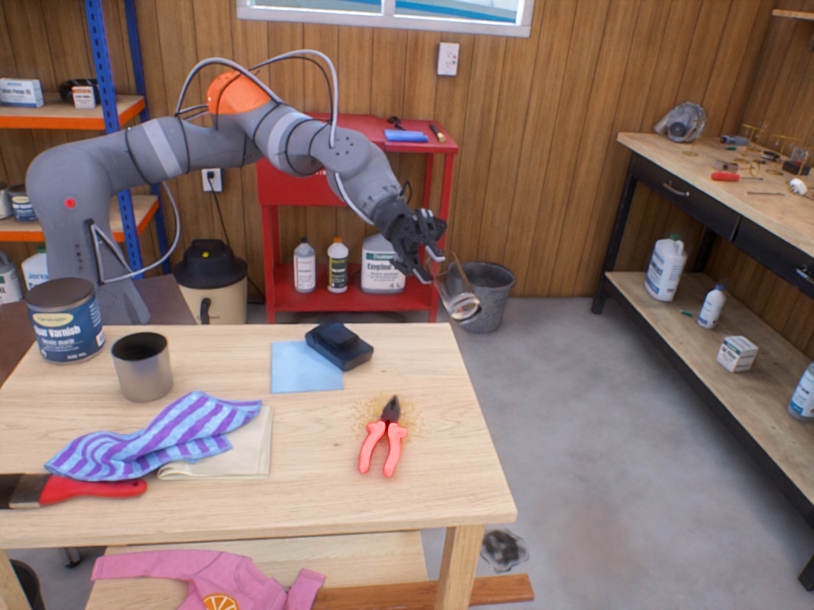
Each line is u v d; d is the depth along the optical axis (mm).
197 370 1019
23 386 945
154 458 809
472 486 830
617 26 2421
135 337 958
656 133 2687
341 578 1302
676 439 2152
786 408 1958
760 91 2564
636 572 1639
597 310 2934
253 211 2626
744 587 1614
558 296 3079
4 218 2195
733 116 2692
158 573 1273
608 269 2818
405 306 2446
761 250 1795
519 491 1879
